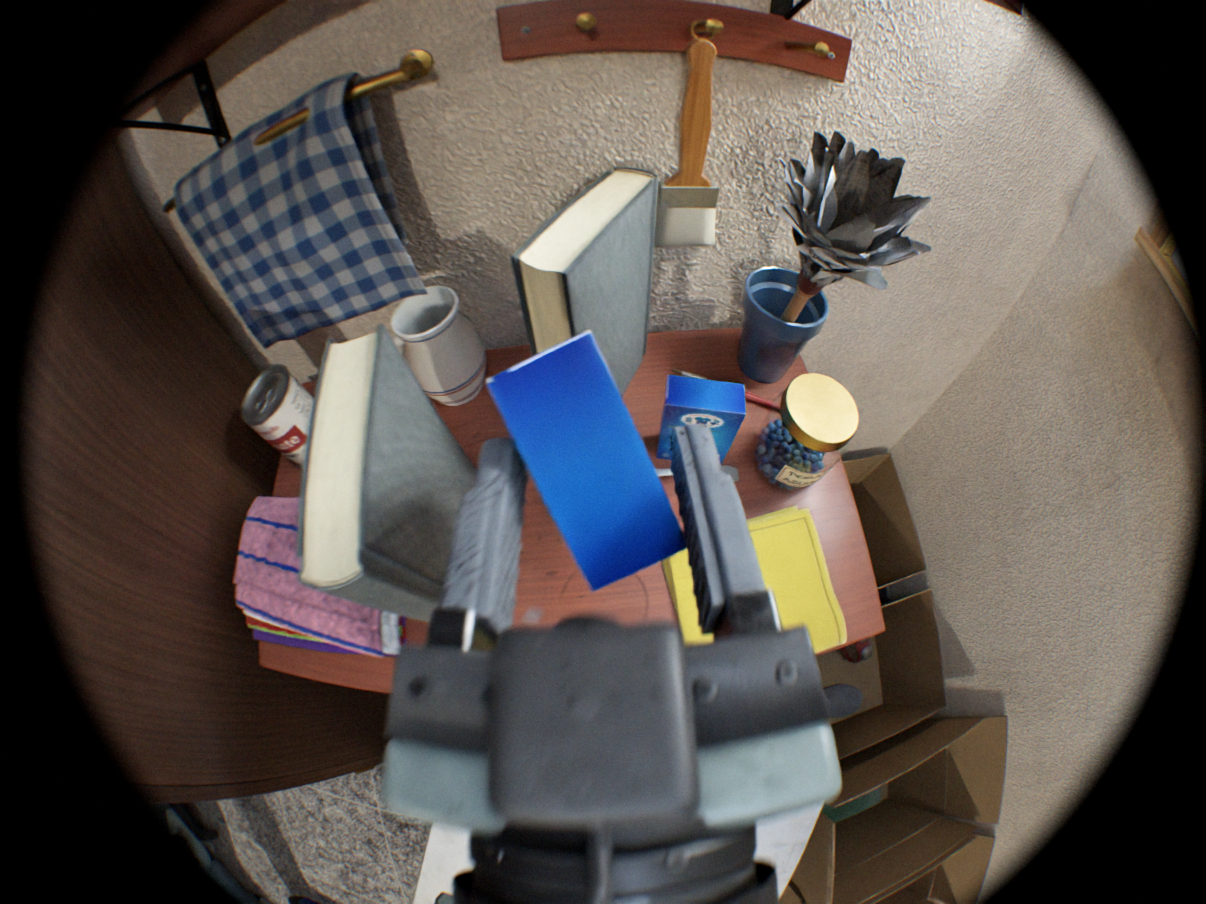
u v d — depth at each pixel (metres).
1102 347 0.270
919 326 0.532
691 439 0.115
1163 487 0.140
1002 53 0.113
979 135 0.226
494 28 0.185
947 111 0.216
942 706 0.592
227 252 0.222
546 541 0.373
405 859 0.611
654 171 0.324
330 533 0.152
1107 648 0.197
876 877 0.327
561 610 0.343
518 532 0.111
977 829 0.294
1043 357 0.419
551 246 0.242
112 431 0.165
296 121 0.167
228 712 0.238
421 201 0.315
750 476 0.401
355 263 0.288
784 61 0.209
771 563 0.349
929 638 0.711
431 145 0.268
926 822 0.435
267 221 0.218
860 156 0.162
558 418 0.108
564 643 0.050
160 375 0.239
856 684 0.890
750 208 0.363
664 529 0.112
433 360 0.369
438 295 0.378
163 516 0.233
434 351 0.364
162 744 0.110
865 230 0.156
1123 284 0.188
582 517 0.111
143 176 0.133
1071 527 0.357
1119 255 0.178
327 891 0.432
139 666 0.133
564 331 0.277
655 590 0.351
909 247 0.155
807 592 0.332
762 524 0.365
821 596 0.328
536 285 0.247
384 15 0.146
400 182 0.292
